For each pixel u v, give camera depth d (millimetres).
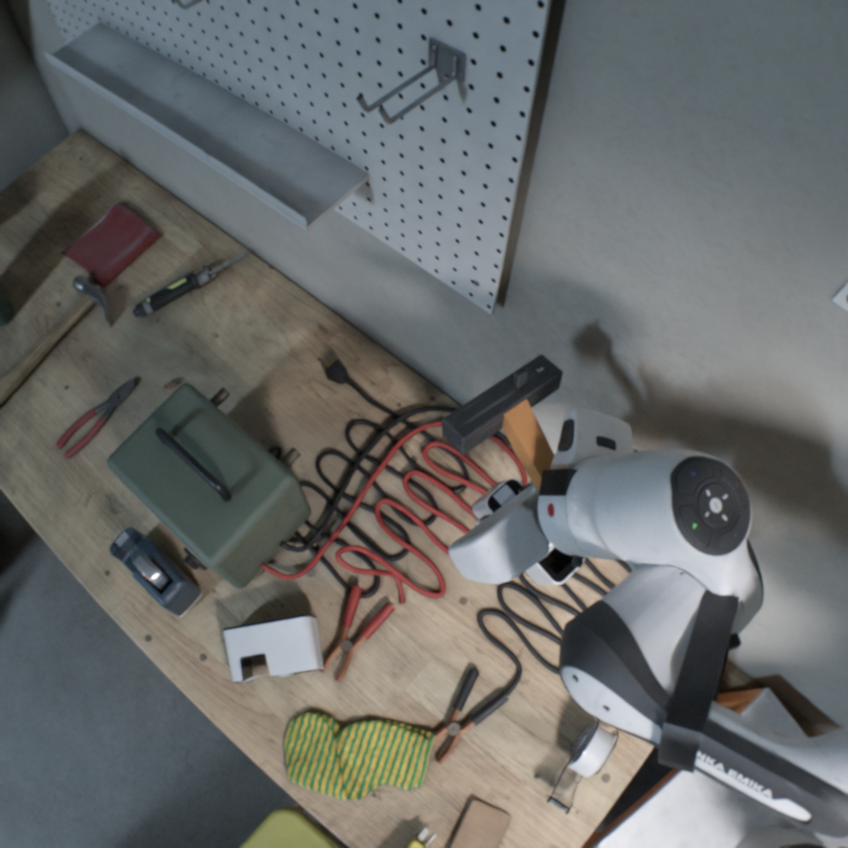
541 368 636
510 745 878
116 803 1601
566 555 739
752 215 460
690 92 420
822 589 744
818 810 357
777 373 557
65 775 1624
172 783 1630
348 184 720
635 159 498
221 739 1682
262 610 953
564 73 480
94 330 1144
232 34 686
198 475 857
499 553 612
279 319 1150
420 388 1097
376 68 584
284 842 1057
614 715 464
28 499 1017
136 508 1013
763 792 386
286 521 928
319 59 626
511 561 614
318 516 1011
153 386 1099
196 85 794
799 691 996
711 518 446
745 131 412
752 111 397
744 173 438
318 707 899
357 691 908
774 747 388
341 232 925
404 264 874
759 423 622
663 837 888
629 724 461
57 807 1586
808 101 363
